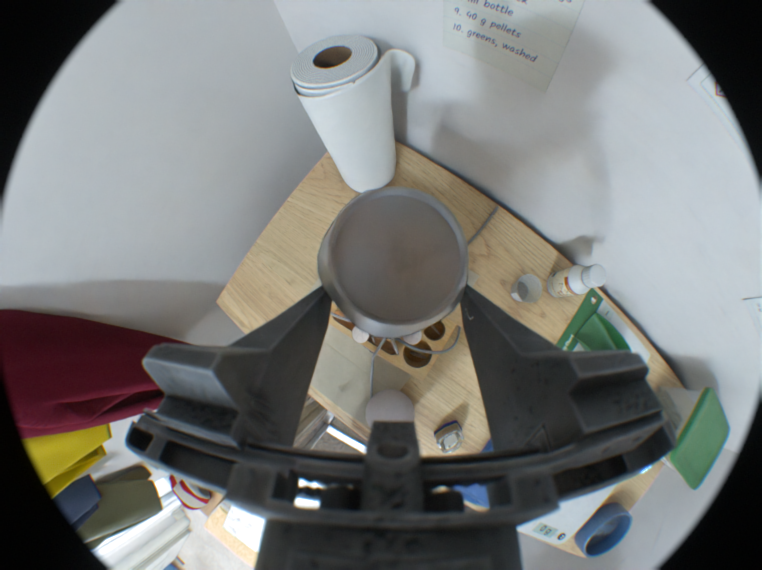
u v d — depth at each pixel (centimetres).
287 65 35.7
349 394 39.9
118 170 23.5
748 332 12.8
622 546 37.3
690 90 7.1
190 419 5.5
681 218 16.1
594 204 26.3
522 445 6.6
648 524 35.4
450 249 10.5
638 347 34.5
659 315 29.7
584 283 28.6
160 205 33.9
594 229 29.8
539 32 13.1
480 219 40.4
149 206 32.0
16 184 9.5
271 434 7.5
